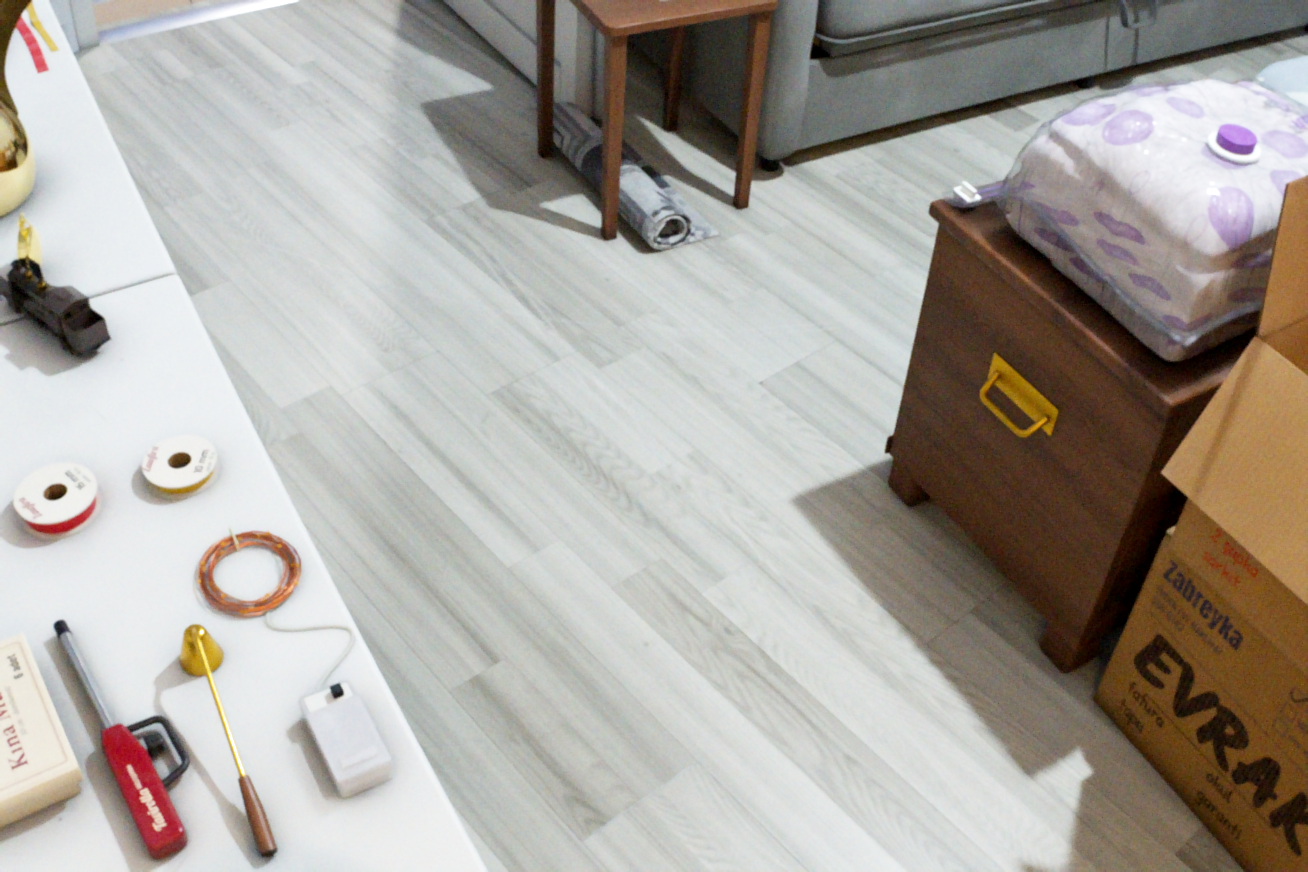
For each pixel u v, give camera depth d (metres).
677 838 1.715
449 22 3.271
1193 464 1.468
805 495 2.168
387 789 0.901
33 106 1.513
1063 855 1.716
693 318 2.478
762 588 2.025
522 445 2.218
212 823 0.873
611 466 2.193
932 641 1.966
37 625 0.980
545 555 2.050
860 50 2.739
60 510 1.040
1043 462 1.821
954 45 2.858
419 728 1.815
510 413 2.271
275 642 0.984
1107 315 1.680
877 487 2.189
